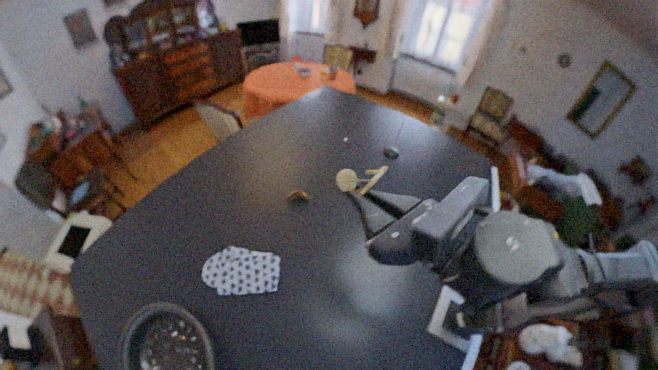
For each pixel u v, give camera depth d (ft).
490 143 8.140
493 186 2.261
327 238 1.675
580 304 0.454
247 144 2.421
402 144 2.634
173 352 0.919
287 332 1.172
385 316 1.270
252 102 4.888
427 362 1.029
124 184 5.364
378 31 8.136
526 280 0.259
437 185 2.169
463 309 0.470
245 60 10.670
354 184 1.224
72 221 1.772
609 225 3.996
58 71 3.418
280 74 5.414
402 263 0.626
